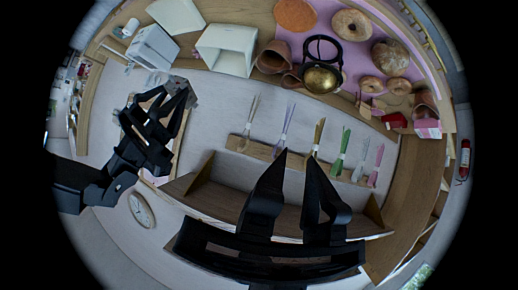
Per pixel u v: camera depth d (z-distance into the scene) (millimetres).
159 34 228
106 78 493
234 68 387
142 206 446
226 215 290
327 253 53
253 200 63
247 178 478
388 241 281
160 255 501
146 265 517
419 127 216
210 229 55
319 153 472
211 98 476
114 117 474
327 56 269
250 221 61
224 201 358
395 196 388
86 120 457
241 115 475
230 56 385
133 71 483
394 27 69
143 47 200
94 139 504
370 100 356
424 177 227
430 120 158
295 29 211
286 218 356
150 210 481
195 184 354
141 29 182
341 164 413
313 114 471
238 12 193
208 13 195
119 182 87
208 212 274
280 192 76
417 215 189
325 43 225
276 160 104
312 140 472
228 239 52
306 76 246
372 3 58
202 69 465
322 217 398
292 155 456
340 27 140
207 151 479
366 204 471
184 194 292
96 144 503
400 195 355
